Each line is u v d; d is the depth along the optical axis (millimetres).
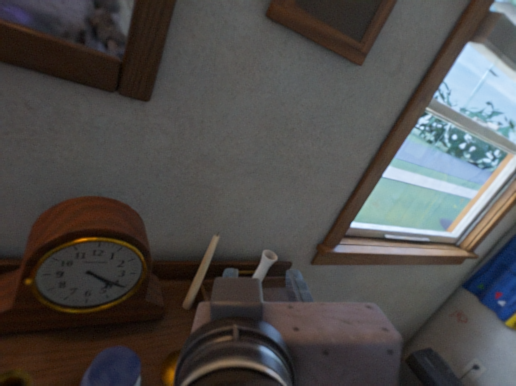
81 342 564
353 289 1299
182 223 741
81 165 572
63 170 564
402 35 698
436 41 747
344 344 186
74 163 565
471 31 753
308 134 746
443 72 791
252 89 625
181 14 504
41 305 518
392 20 667
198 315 205
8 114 484
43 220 504
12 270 592
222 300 183
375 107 785
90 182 596
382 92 767
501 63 842
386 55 711
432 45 749
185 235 766
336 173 862
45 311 528
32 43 429
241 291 195
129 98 542
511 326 1590
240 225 823
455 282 1771
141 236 540
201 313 207
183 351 174
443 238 1488
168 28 488
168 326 662
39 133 516
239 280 209
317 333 189
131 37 472
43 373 500
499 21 743
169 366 576
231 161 700
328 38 610
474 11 723
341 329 194
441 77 798
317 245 1008
